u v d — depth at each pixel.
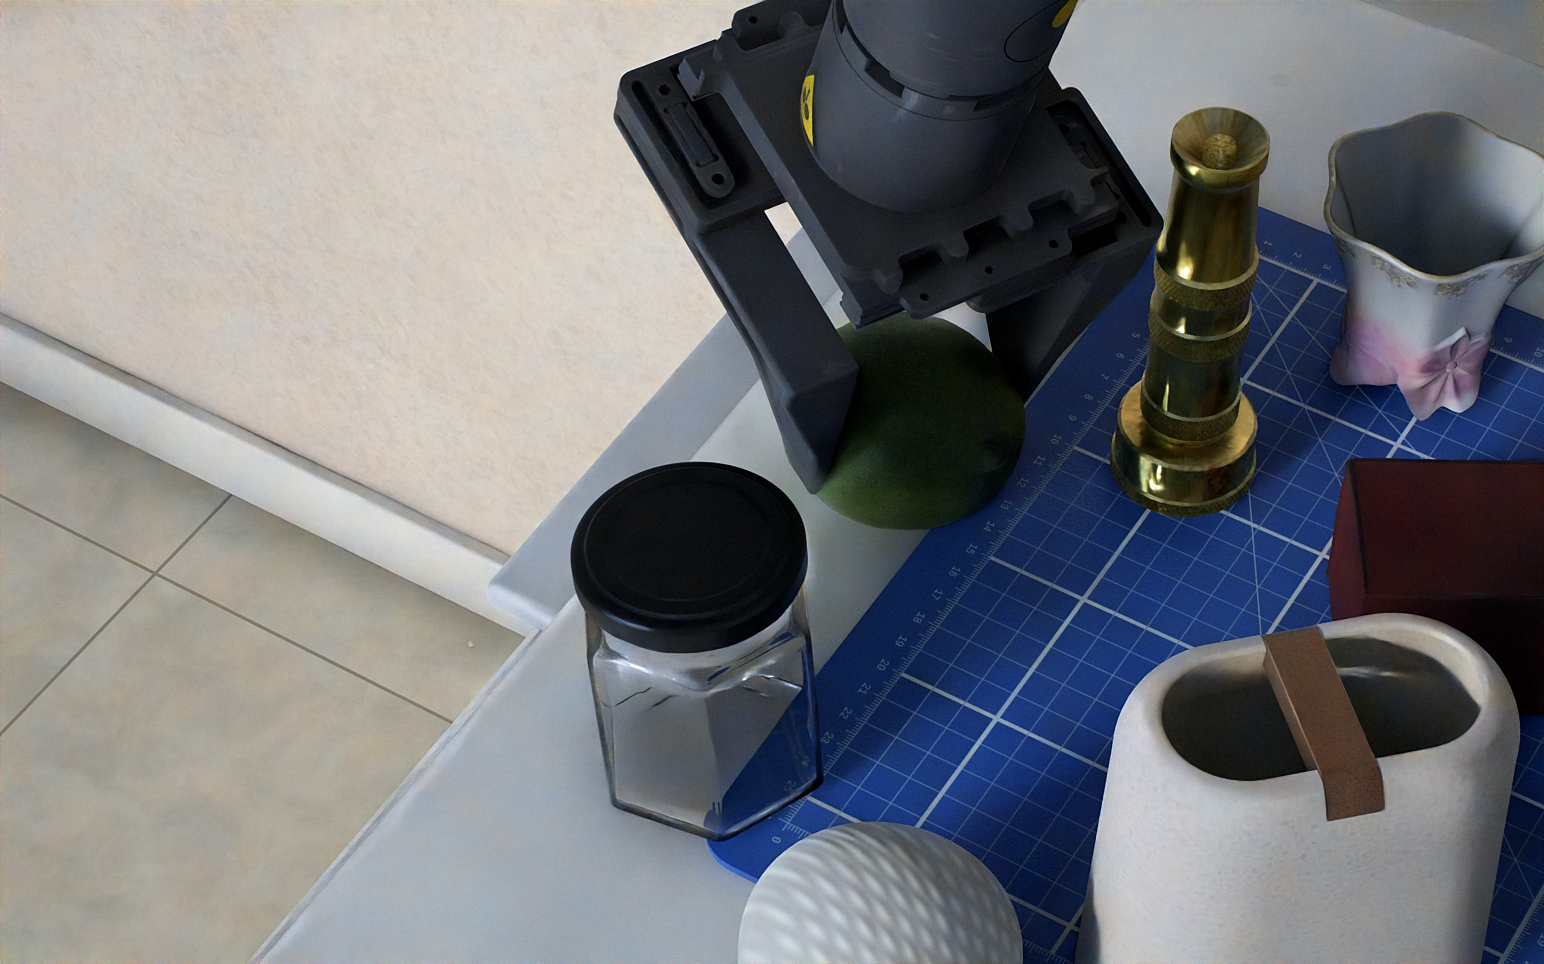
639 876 0.939
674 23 1.767
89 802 2.124
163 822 2.114
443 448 2.138
